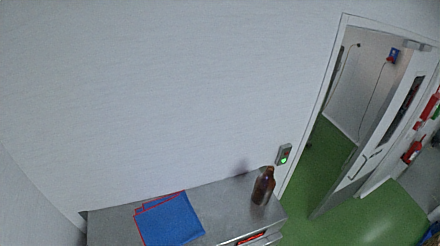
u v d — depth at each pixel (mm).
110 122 448
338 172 2841
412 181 2605
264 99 586
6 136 343
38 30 266
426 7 599
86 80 366
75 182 514
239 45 450
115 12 313
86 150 466
